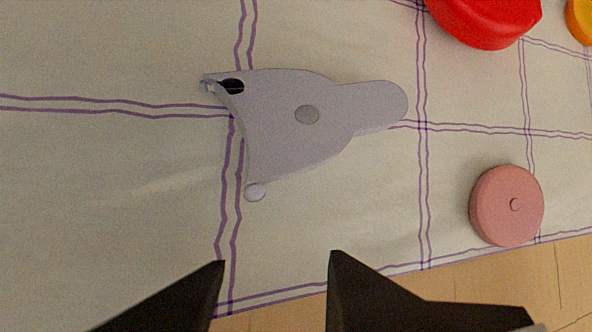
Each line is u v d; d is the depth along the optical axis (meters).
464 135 0.206
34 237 0.101
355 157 0.164
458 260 0.187
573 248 0.249
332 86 0.148
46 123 0.107
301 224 0.144
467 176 0.202
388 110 0.162
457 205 0.194
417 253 0.173
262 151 0.127
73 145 0.110
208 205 0.127
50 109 0.108
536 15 0.221
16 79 0.105
